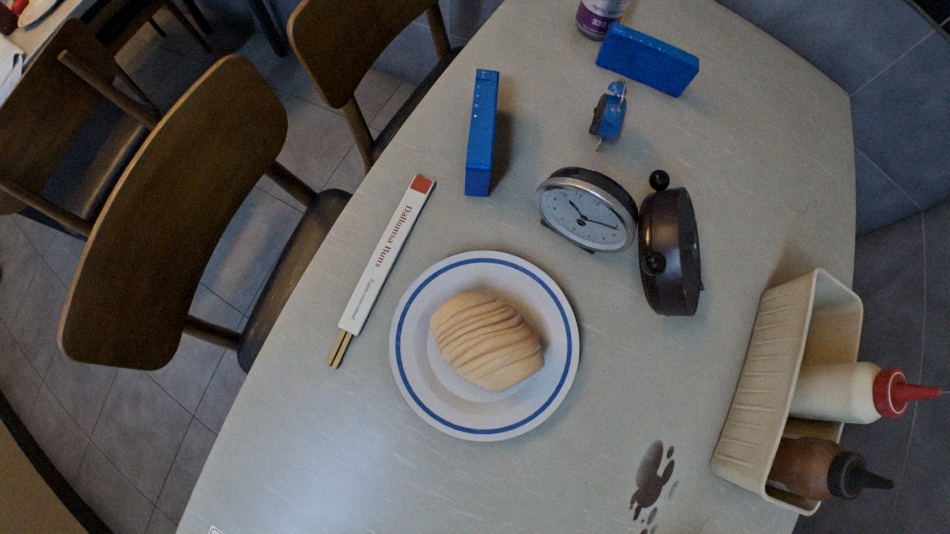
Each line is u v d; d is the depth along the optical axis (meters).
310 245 0.676
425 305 0.362
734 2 0.533
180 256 0.446
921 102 0.426
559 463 0.341
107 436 0.924
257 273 1.112
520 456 0.342
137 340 0.389
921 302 0.535
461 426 0.332
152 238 0.392
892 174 0.589
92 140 0.718
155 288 0.412
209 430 0.973
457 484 0.332
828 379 0.253
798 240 0.422
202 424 0.976
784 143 0.465
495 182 0.414
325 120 1.268
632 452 0.346
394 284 0.379
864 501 0.479
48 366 0.958
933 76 0.374
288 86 1.306
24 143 0.434
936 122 0.428
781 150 0.461
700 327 0.383
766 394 0.309
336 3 0.457
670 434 0.352
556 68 0.465
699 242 0.410
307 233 0.683
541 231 0.402
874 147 0.576
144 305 0.397
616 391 0.362
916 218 0.605
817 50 0.505
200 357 1.030
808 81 0.516
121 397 0.967
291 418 0.338
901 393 0.187
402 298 0.358
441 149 0.421
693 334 0.381
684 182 0.430
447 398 0.344
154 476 0.911
